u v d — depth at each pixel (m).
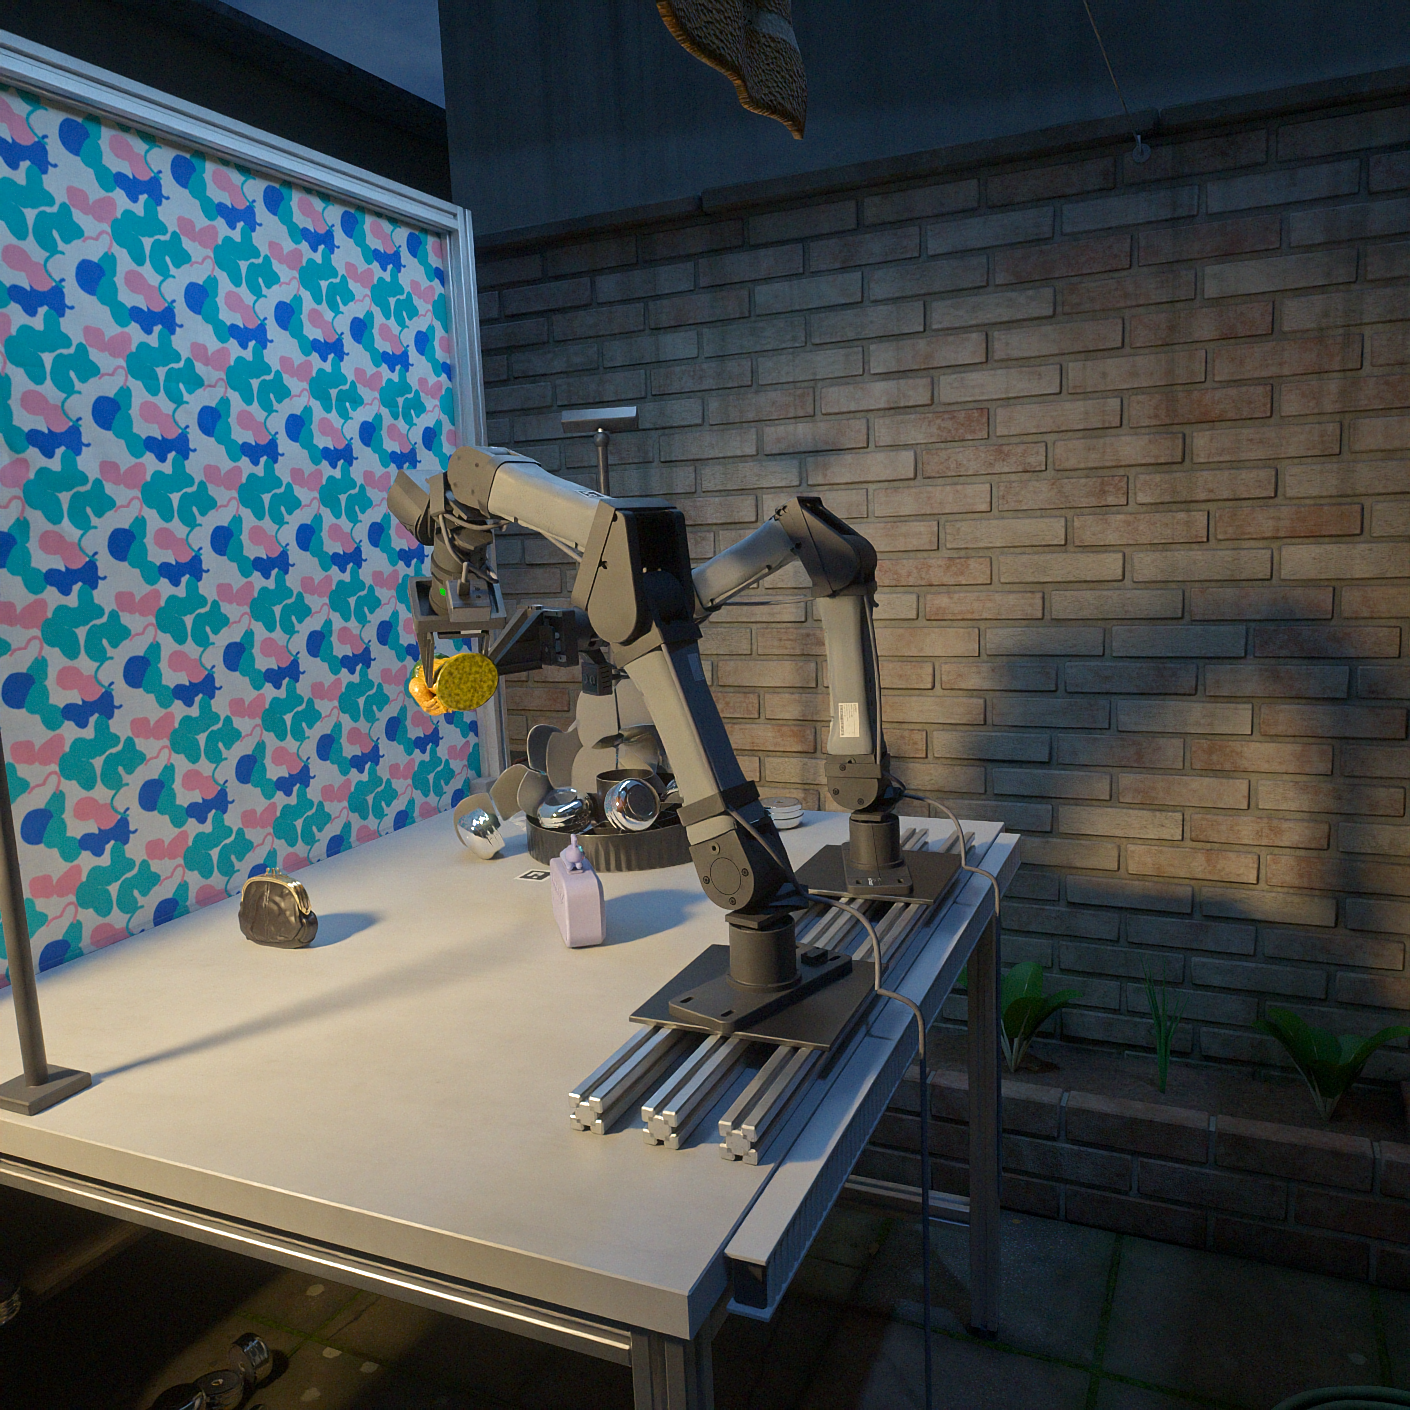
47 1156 0.942
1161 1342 1.805
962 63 3.306
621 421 1.845
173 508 1.448
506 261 2.658
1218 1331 1.823
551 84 3.869
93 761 1.351
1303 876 2.135
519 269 2.647
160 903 1.441
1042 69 3.219
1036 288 2.180
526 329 2.662
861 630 1.349
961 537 2.311
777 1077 0.917
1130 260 2.102
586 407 2.635
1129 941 2.291
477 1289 0.784
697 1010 1.000
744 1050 0.995
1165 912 2.258
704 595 1.418
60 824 1.313
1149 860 2.249
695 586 1.420
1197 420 2.095
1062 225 2.143
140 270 1.396
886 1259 2.041
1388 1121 2.043
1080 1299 1.913
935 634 2.364
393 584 1.838
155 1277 2.082
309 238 1.654
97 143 1.339
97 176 1.340
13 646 1.258
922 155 2.202
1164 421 2.119
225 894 1.536
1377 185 1.921
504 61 3.931
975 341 2.239
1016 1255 2.034
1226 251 2.035
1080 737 2.272
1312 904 2.135
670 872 1.561
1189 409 2.098
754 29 0.515
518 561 2.773
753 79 0.514
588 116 3.829
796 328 2.391
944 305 2.254
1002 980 2.342
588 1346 0.752
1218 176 2.026
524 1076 0.993
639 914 1.397
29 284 1.266
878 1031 1.055
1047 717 2.294
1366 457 1.996
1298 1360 1.753
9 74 1.210
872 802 1.429
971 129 3.324
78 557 1.328
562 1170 0.843
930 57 3.341
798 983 1.048
